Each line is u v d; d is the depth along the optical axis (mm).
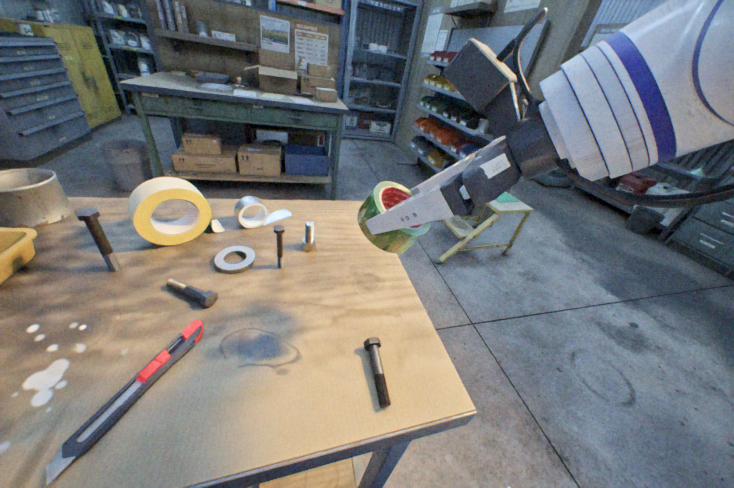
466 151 2566
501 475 989
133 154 2026
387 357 406
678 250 2833
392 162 3814
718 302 2146
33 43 2214
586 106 175
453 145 2686
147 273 468
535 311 1738
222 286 470
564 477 1014
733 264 2450
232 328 407
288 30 2315
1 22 2346
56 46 2456
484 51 204
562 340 1570
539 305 1791
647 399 1338
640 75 157
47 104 2325
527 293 1875
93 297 414
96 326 377
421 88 3771
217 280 479
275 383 351
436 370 401
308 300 473
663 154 174
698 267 2591
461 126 2490
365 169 3415
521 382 1310
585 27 1746
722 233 2510
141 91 1714
